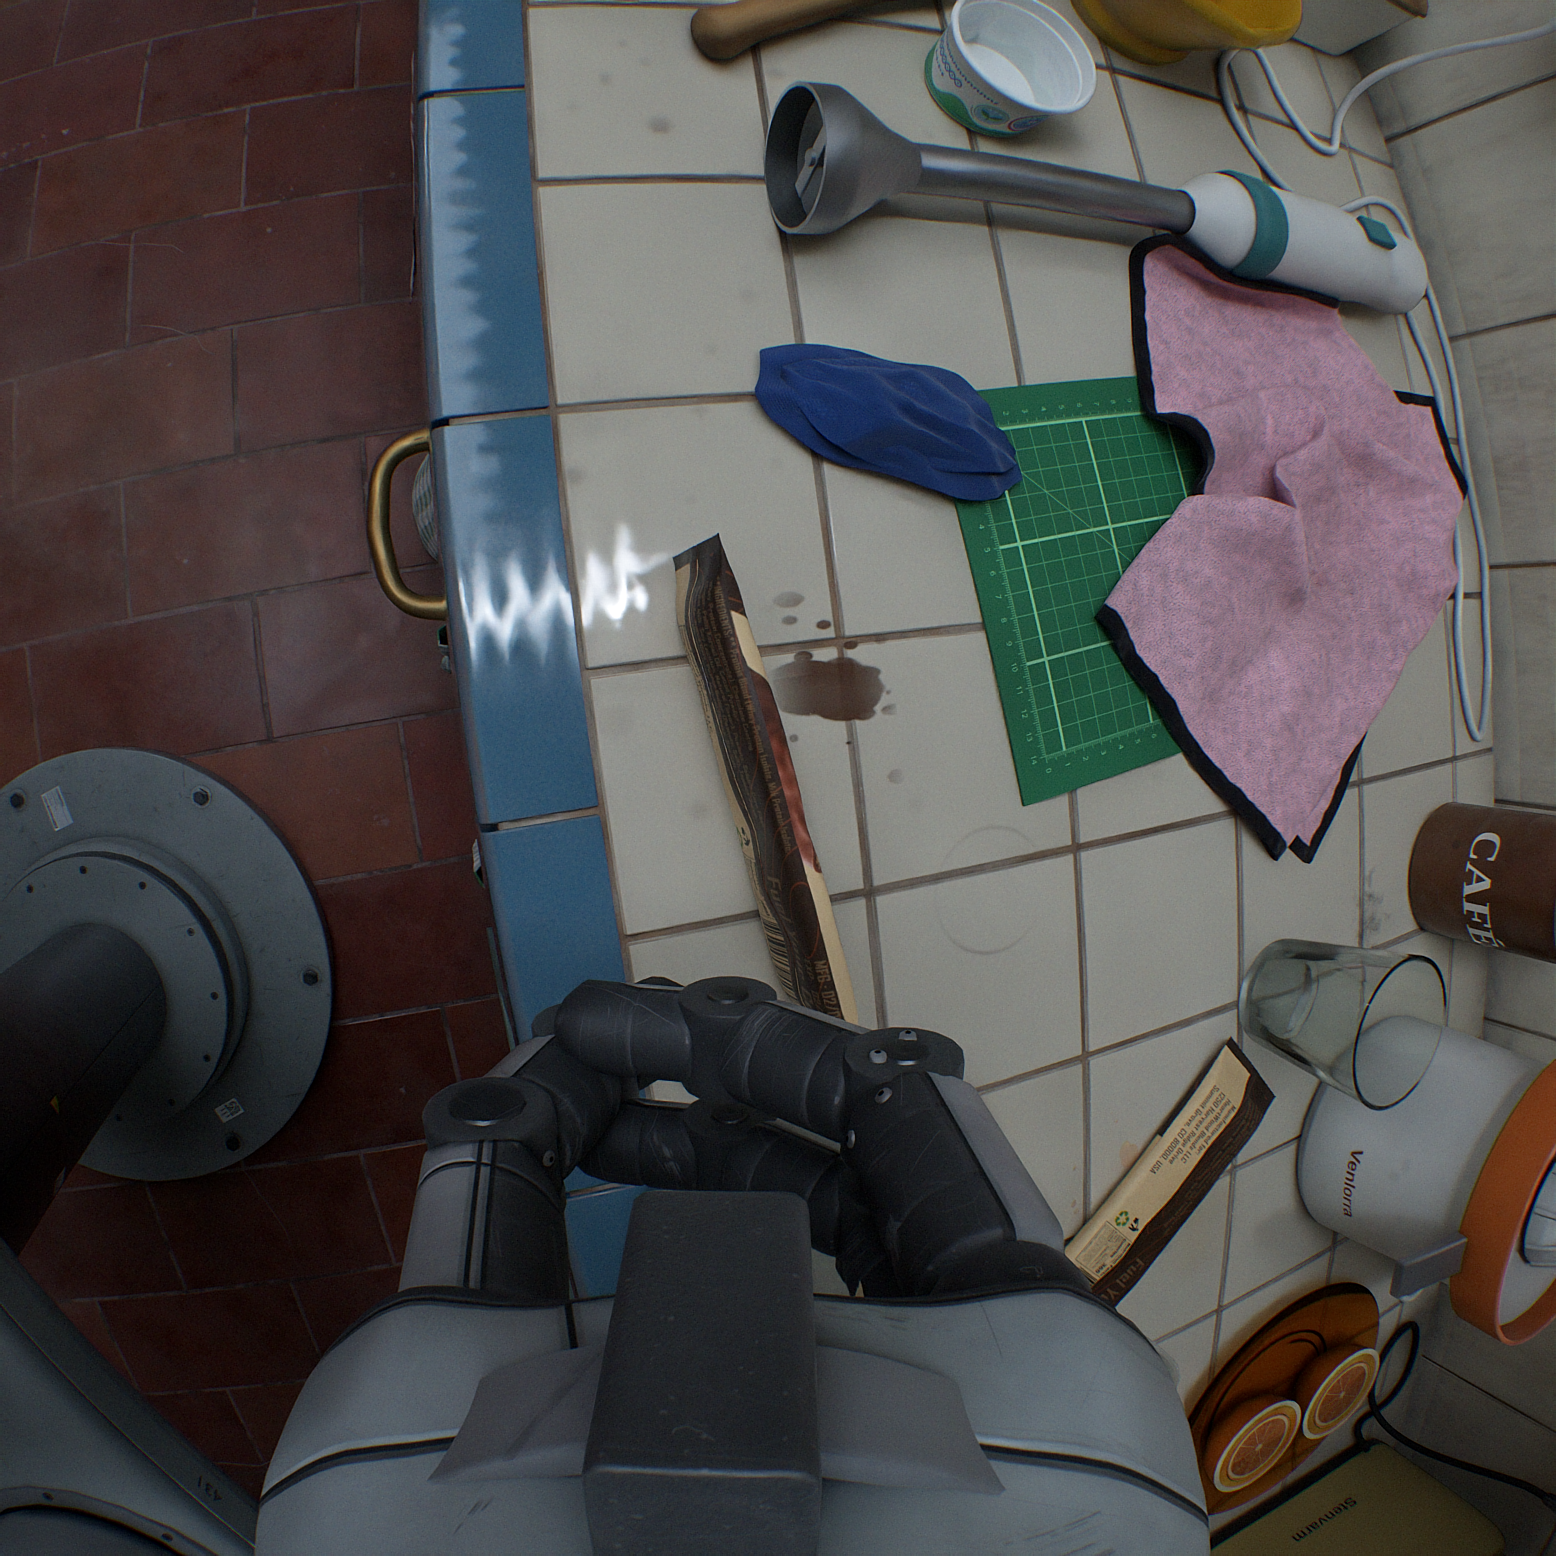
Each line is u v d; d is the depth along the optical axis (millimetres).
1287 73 458
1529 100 371
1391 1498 532
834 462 396
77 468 1012
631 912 390
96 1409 367
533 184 347
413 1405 76
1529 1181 360
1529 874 444
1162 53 410
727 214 371
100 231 968
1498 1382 548
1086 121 416
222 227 1025
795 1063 153
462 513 354
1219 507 427
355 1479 70
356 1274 1225
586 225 354
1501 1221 366
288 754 1143
